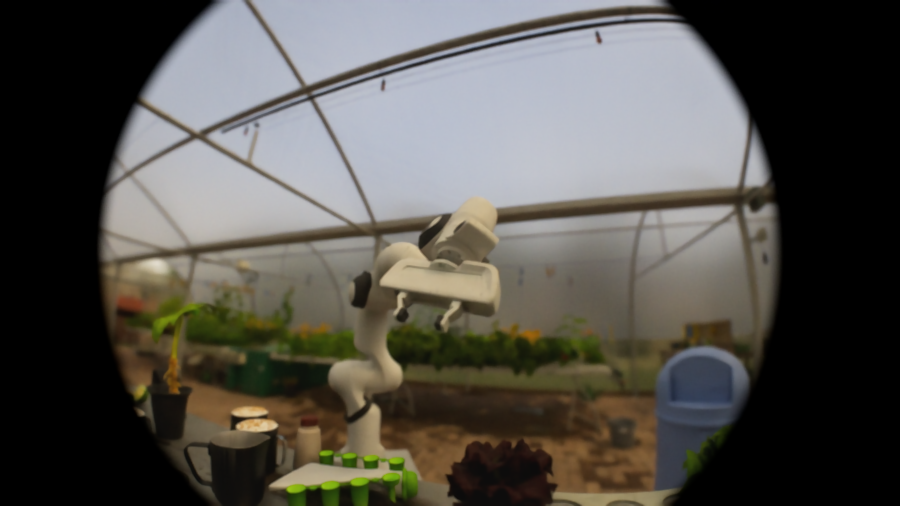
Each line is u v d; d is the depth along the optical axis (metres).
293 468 0.574
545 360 3.180
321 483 0.444
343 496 0.485
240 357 4.458
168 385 0.677
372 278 0.907
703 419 1.044
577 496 0.352
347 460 0.538
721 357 1.132
